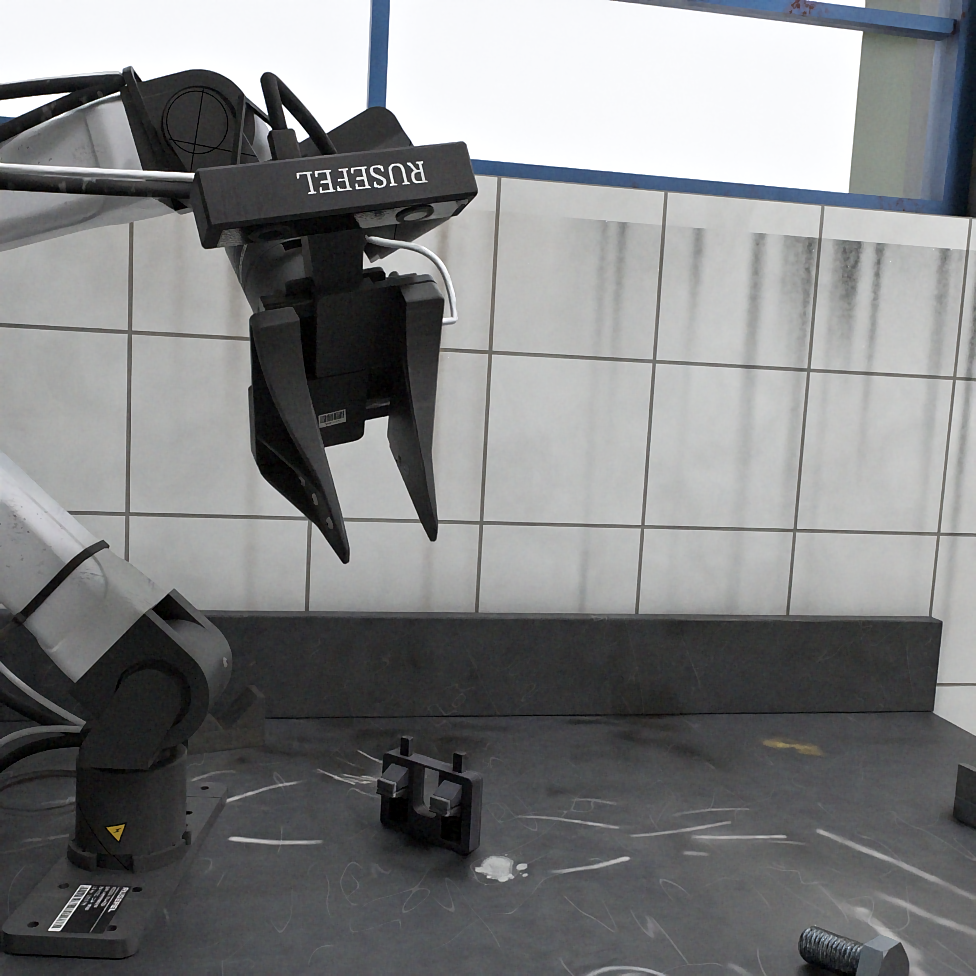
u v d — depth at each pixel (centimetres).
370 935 55.8
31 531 57.4
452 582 92.4
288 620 87.9
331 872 62.5
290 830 67.8
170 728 58.0
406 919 57.6
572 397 92.3
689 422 94.6
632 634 93.7
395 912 58.3
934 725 96.3
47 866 61.4
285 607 89.9
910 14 103.0
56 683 85.1
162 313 85.2
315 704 89.2
